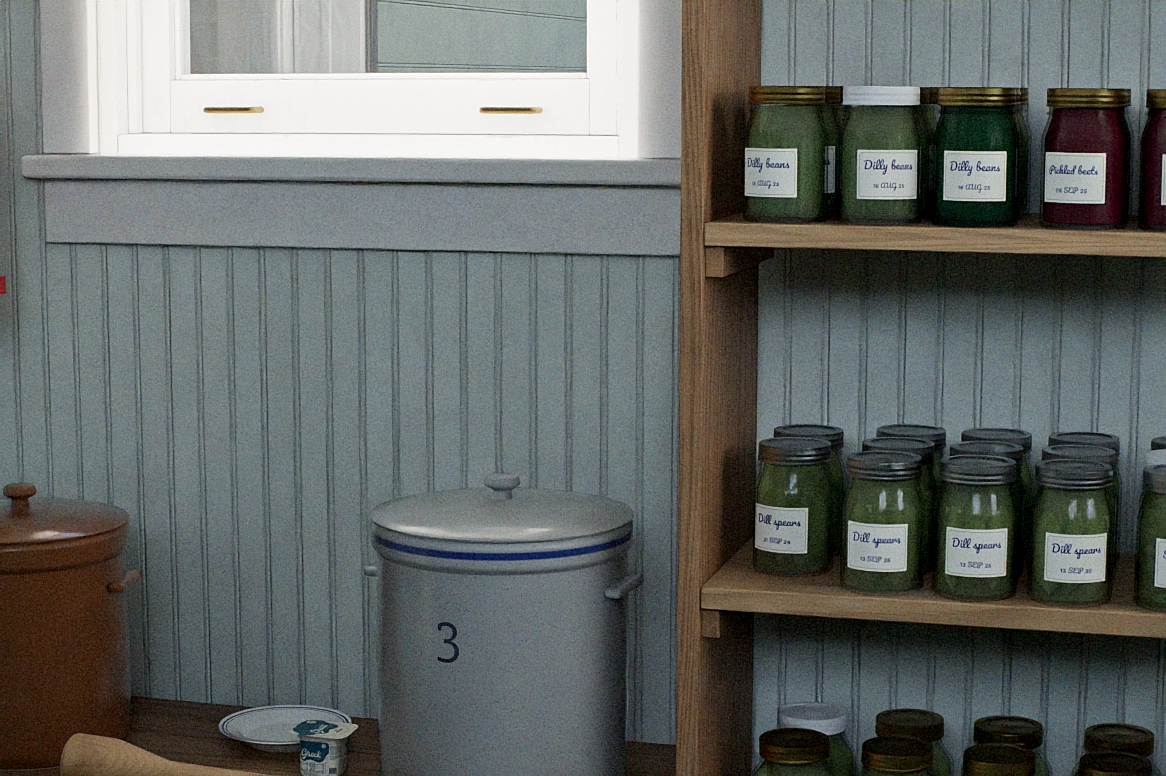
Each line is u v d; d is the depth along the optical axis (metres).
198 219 2.507
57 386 2.605
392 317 2.473
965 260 2.285
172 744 2.422
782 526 2.134
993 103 1.976
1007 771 2.118
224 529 2.568
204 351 2.544
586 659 2.158
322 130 2.517
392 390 2.485
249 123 2.541
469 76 2.472
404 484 2.496
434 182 2.422
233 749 2.406
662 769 2.342
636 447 2.413
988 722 2.263
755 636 2.404
